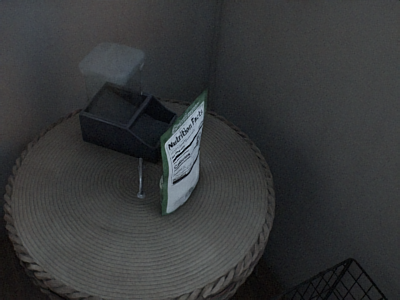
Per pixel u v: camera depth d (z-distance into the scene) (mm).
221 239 795
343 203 1013
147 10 1164
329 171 1029
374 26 776
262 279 1447
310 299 1049
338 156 982
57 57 1132
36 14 1023
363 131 885
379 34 771
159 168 906
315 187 1100
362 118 877
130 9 1137
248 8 1138
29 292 1355
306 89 1019
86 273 728
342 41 864
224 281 738
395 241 885
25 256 737
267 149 1265
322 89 966
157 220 815
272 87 1148
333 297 1162
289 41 1023
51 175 874
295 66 1031
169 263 753
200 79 1435
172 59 1322
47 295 1354
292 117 1105
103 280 721
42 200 828
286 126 1142
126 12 1138
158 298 707
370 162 892
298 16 965
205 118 1025
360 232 984
